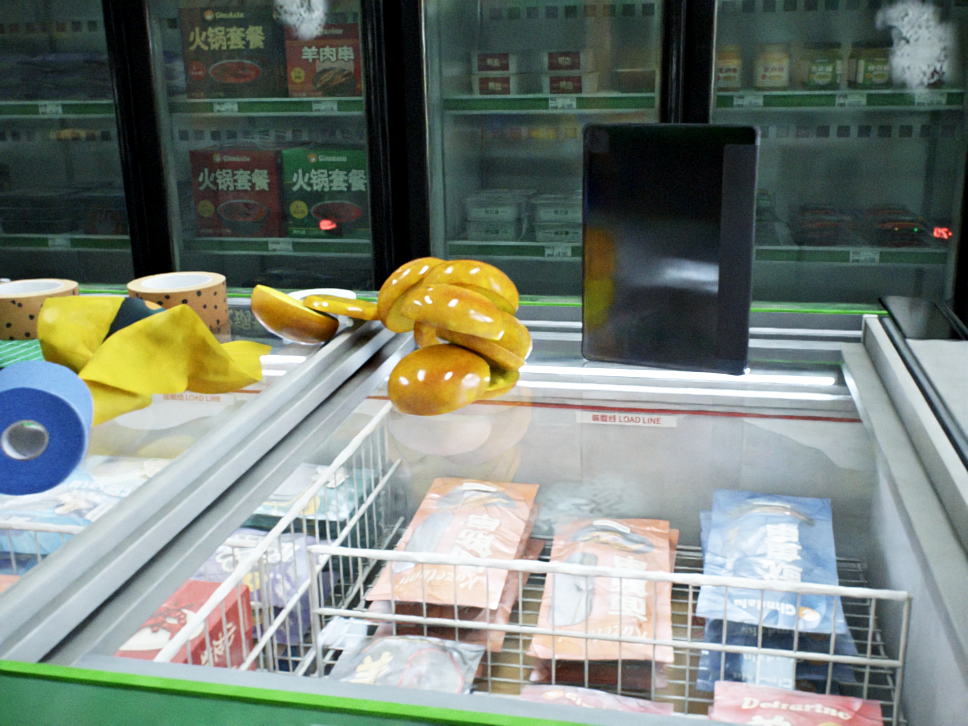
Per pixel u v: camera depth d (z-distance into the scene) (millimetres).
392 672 882
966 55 2560
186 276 1278
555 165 2843
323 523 1205
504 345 1094
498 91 2375
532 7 2756
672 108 2106
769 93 2207
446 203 2451
